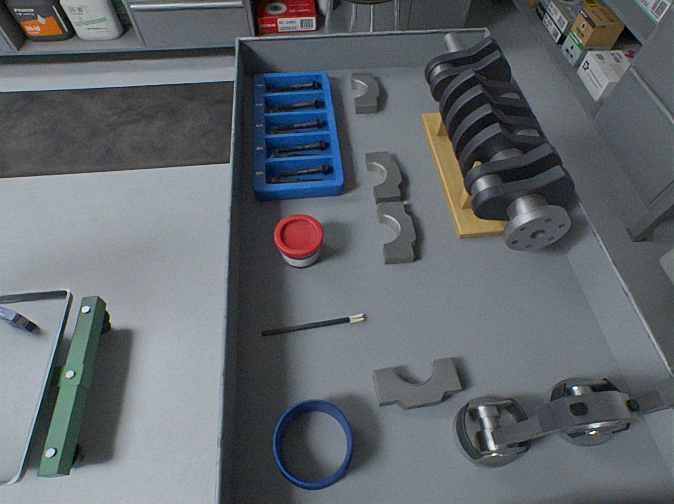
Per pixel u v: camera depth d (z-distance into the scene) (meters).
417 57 0.934
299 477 0.498
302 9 2.107
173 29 1.991
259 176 0.719
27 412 1.100
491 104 0.665
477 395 0.555
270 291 0.634
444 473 0.503
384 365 0.575
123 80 2.136
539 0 2.294
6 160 1.800
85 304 1.276
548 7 2.173
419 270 0.659
